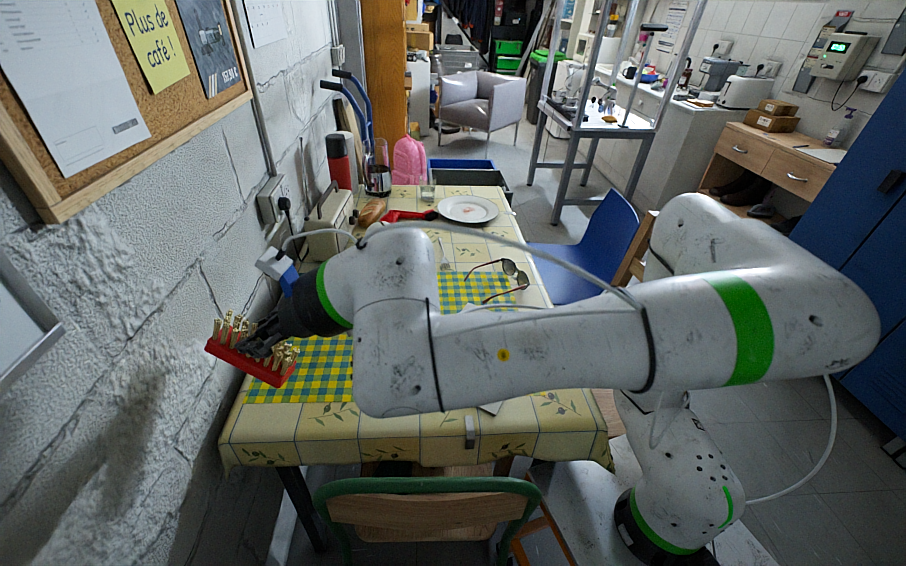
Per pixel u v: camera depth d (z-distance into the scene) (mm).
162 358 609
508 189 1853
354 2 2631
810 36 2365
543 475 854
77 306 457
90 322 475
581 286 1608
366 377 378
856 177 1621
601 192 3554
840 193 1682
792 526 1316
